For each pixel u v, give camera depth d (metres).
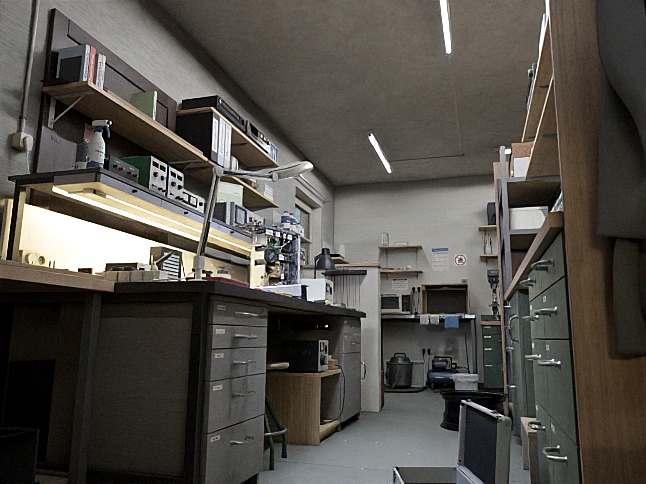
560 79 1.191
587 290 1.099
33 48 2.334
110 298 1.899
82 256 2.487
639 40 1.012
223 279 1.882
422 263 6.761
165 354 1.836
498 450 1.675
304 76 4.223
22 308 2.149
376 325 4.430
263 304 2.233
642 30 1.020
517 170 3.641
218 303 1.848
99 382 1.894
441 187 6.862
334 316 3.542
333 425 3.251
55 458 1.891
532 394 2.530
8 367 2.168
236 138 3.861
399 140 5.573
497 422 1.691
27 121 2.310
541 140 2.821
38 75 2.379
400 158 6.135
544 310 1.295
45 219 2.282
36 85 2.366
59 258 2.350
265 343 2.235
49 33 2.441
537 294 1.699
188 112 3.419
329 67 4.077
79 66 2.384
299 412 3.019
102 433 1.853
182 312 1.845
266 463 2.529
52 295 1.878
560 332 1.237
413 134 5.404
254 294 2.072
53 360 2.387
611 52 1.035
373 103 4.697
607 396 1.054
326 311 3.108
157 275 1.873
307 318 3.595
